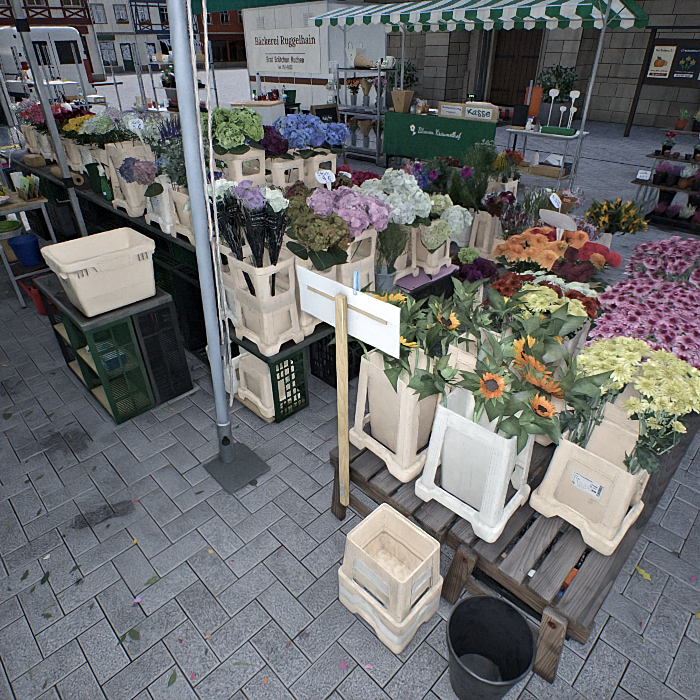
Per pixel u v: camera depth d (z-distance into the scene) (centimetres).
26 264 378.4
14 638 165.7
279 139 258.9
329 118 793.1
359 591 161.9
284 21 1096.6
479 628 154.9
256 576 186.3
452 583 169.6
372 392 181.5
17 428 259.8
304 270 151.4
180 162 240.9
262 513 211.8
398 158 821.9
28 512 212.0
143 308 246.2
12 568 188.7
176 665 159.1
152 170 251.3
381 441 191.9
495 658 156.4
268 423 259.8
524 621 141.9
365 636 166.8
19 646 163.4
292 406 266.5
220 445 229.1
